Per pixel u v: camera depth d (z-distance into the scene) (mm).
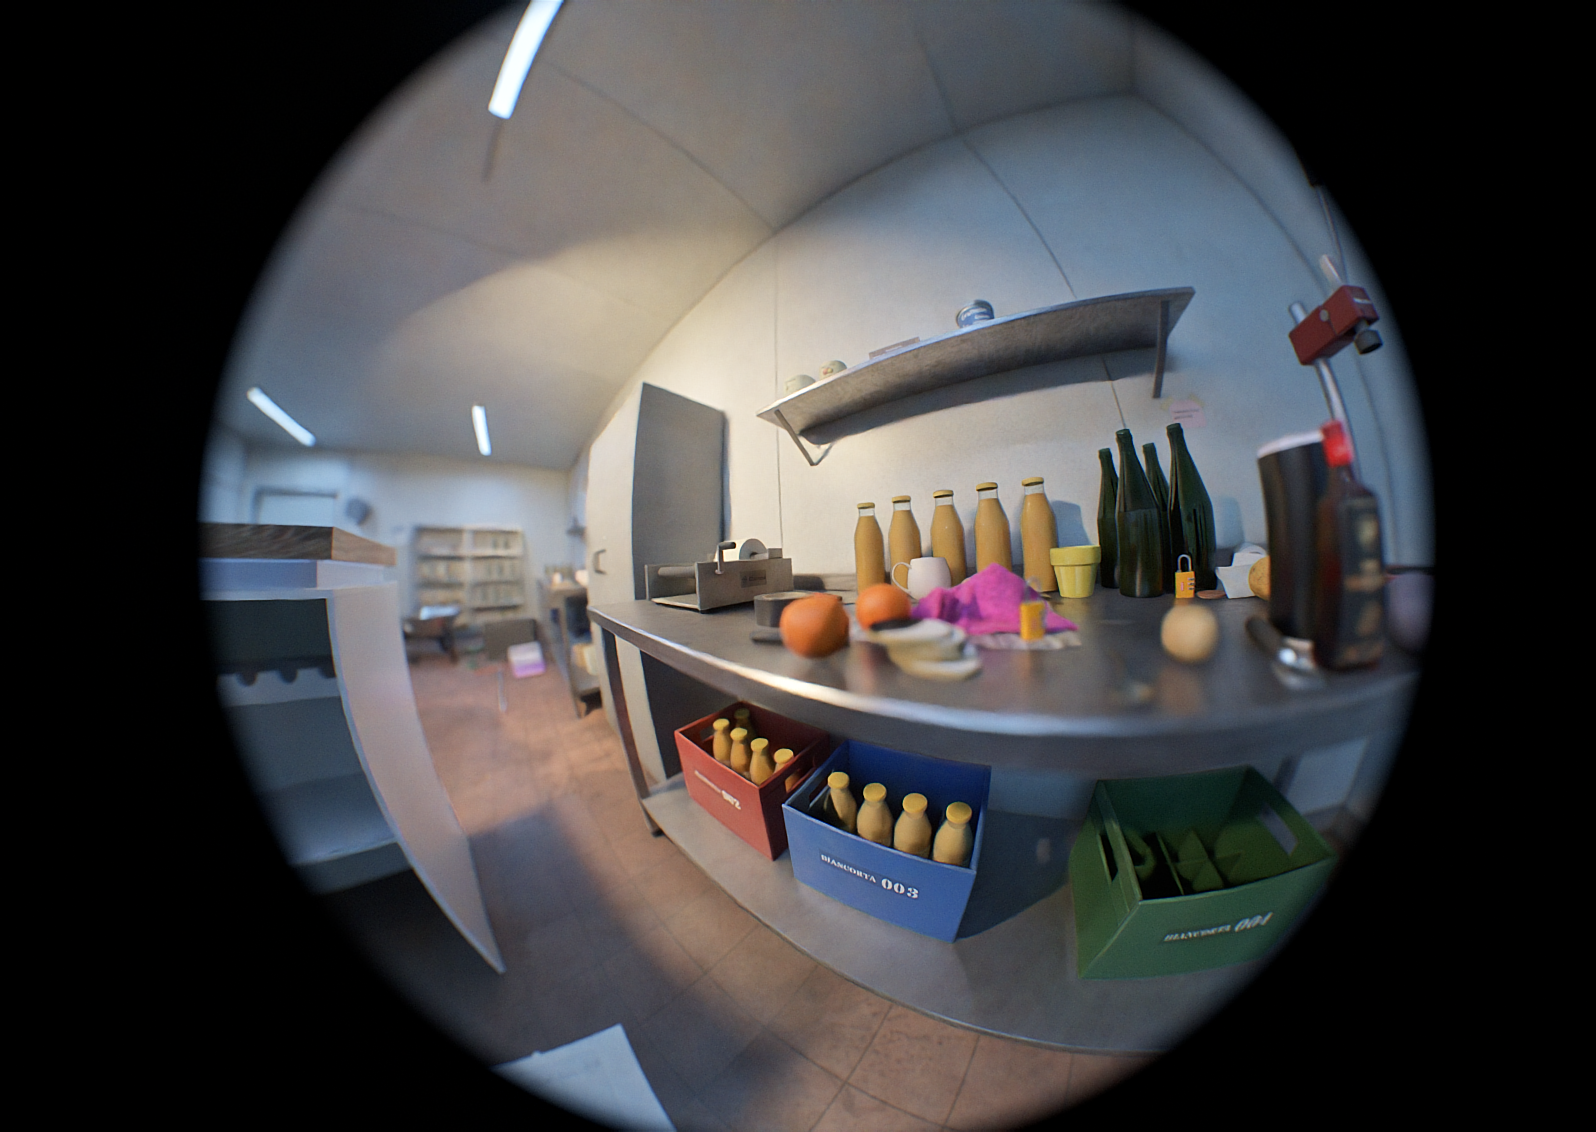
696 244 1211
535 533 3987
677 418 1139
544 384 2087
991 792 638
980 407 704
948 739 163
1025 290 588
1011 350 559
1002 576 372
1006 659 239
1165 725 86
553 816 626
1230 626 139
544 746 1030
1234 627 133
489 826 446
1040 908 261
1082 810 471
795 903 390
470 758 719
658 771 946
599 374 2229
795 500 1083
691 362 1626
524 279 992
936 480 785
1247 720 52
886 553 874
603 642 716
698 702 1106
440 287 669
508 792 643
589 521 1416
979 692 188
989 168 552
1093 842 280
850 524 947
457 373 1405
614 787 886
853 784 704
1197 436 366
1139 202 290
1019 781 597
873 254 874
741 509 1264
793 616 277
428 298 669
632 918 357
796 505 1080
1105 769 102
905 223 784
